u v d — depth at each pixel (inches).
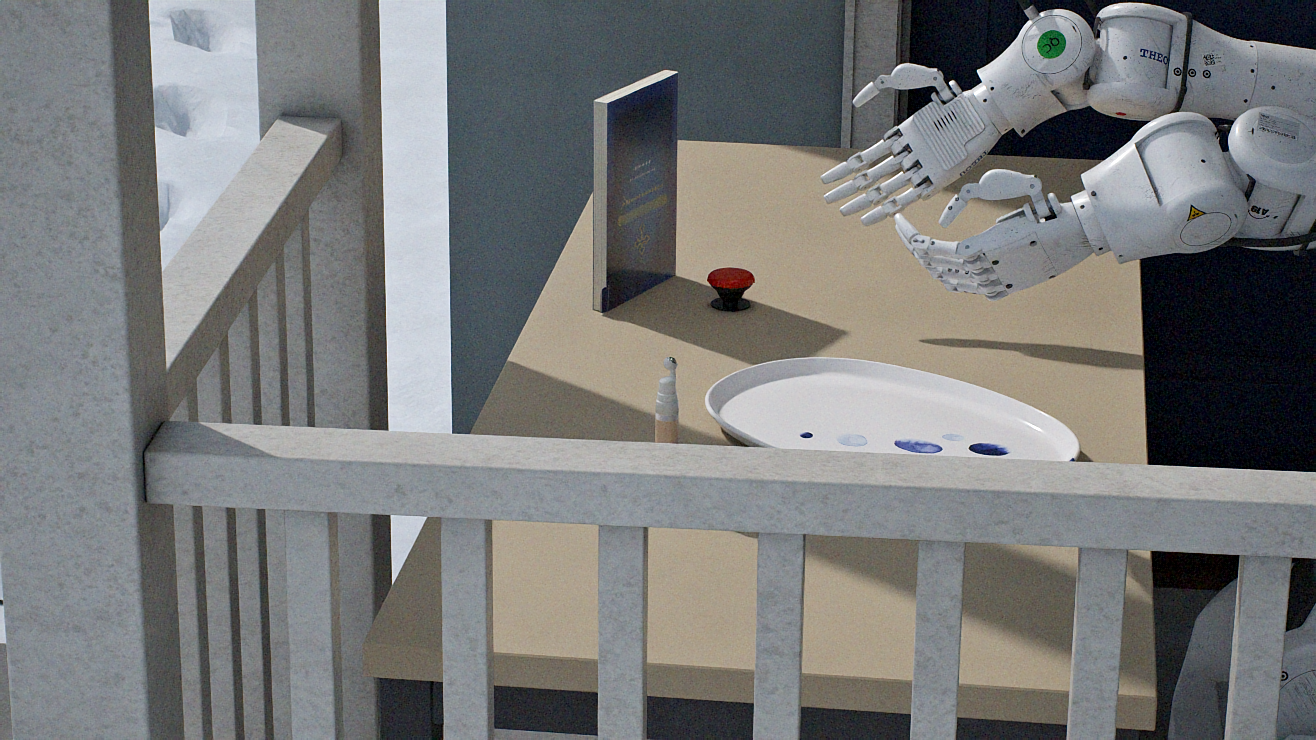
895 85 120.41
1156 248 99.31
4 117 80.38
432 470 83.61
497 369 164.41
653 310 122.25
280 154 110.22
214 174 245.86
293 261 111.59
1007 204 135.59
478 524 84.65
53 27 79.40
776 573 84.34
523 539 101.36
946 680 84.99
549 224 161.29
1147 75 116.82
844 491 82.71
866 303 123.29
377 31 116.88
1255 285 165.43
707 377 115.40
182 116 267.50
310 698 87.01
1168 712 151.65
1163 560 168.57
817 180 138.60
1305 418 167.68
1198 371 167.63
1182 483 82.87
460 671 86.27
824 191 137.08
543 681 93.59
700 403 112.91
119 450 83.40
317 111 114.74
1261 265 165.01
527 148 159.96
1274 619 83.45
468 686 86.41
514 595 97.31
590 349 118.06
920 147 120.27
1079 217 99.66
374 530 120.84
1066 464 84.03
